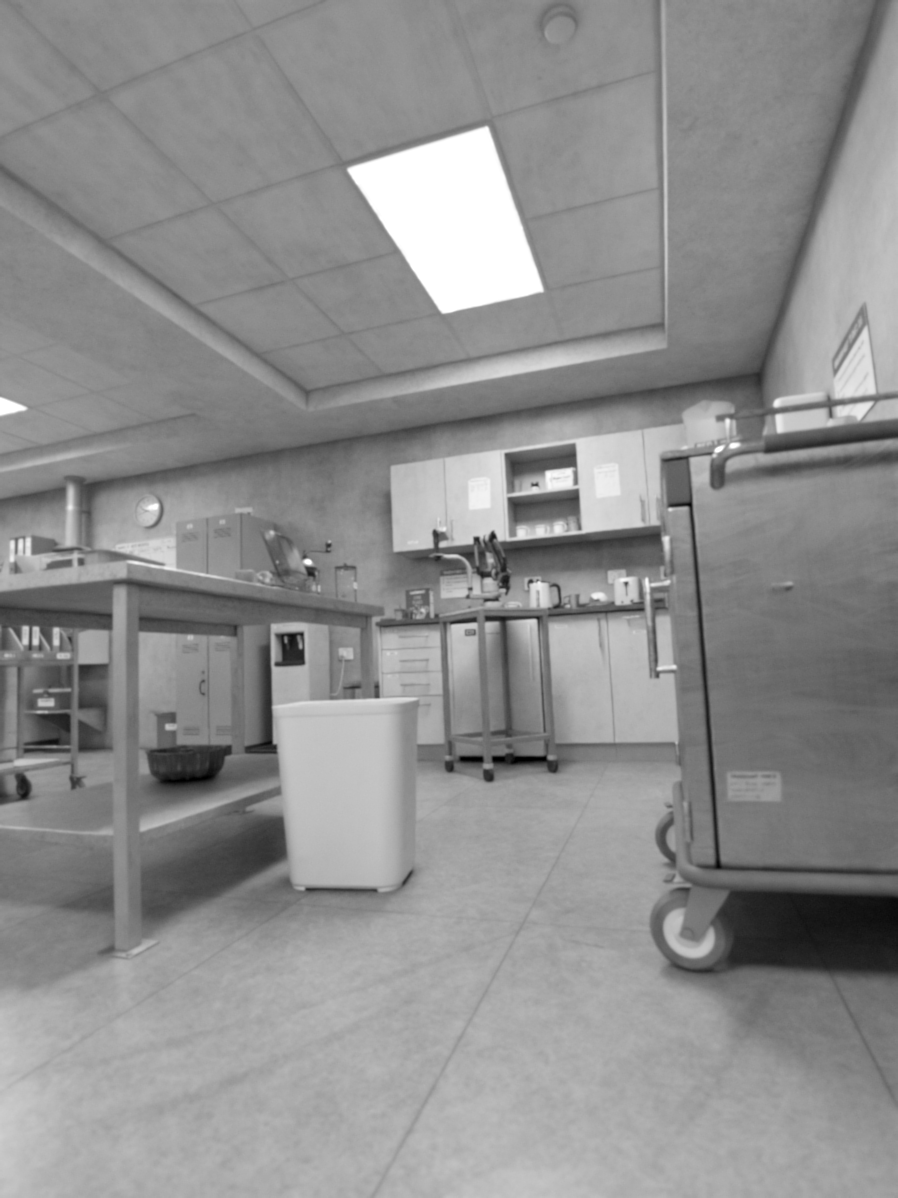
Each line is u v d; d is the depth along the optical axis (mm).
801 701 1114
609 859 1931
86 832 1461
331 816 1765
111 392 4442
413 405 4552
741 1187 693
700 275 3106
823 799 1091
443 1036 1033
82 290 2995
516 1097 873
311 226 2871
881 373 2043
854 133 2053
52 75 2044
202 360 3747
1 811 1727
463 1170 744
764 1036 981
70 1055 1003
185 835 2439
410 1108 860
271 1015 1116
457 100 2242
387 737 1756
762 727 1130
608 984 1177
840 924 1373
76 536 5704
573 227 2954
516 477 4665
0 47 1931
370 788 1751
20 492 6134
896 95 1701
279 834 2407
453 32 1985
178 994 1201
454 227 2920
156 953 1387
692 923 1201
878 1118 783
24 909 1676
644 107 2296
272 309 3526
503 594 4648
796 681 1119
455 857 2027
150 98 2162
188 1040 1043
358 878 1744
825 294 2575
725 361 4045
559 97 2244
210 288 3299
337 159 2485
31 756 5241
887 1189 672
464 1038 1024
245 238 2923
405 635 4232
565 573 4521
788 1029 996
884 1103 809
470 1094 884
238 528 4859
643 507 4078
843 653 1099
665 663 3719
